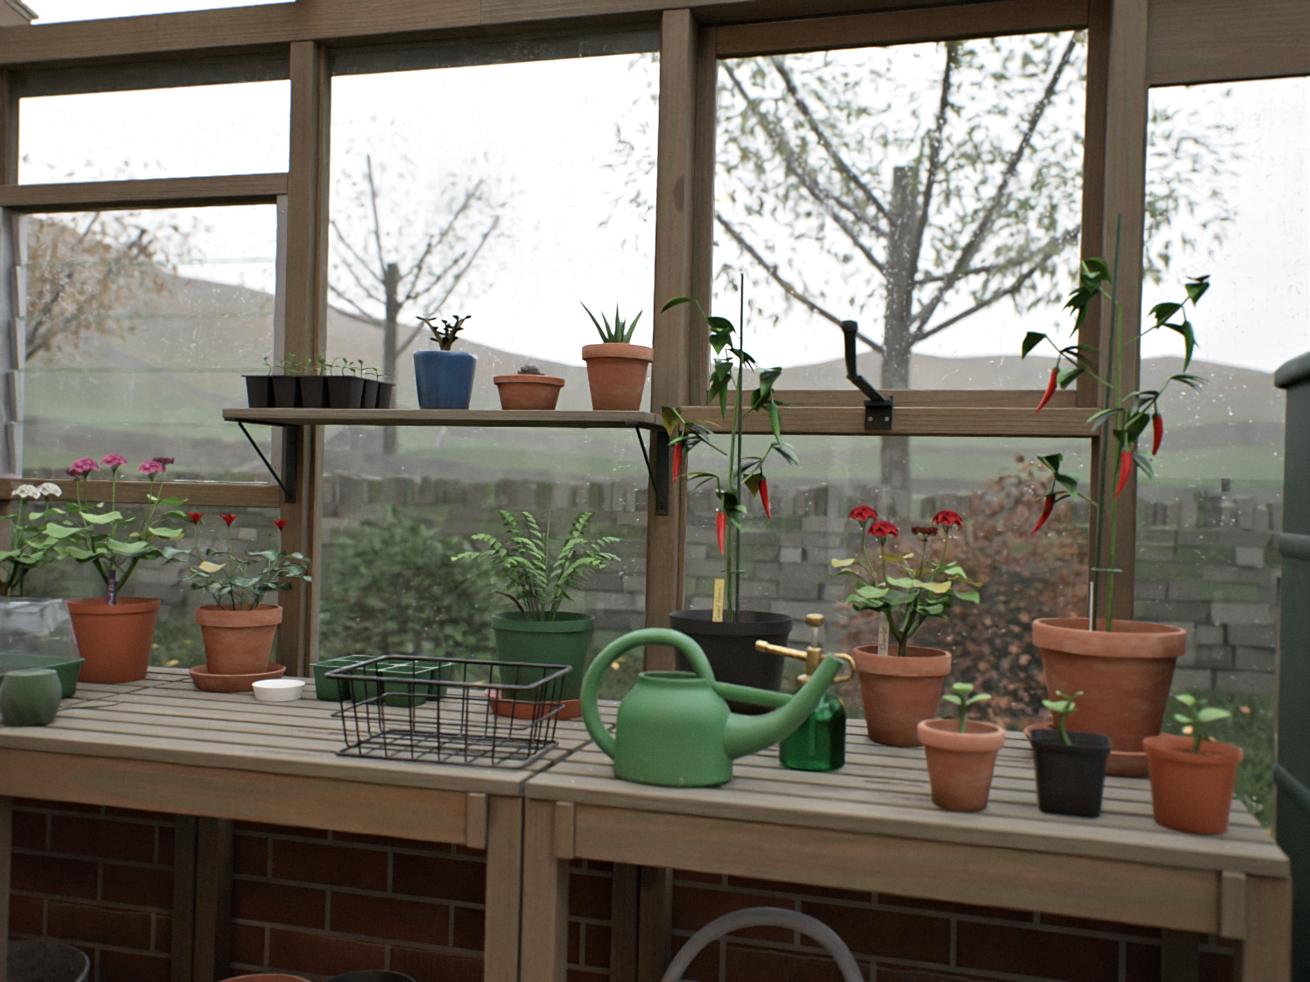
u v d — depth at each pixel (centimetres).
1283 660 143.1
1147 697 142.8
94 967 210.7
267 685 180.8
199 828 197.4
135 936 208.5
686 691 130.9
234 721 161.5
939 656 154.1
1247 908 111.5
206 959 196.8
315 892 199.0
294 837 200.2
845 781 134.7
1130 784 137.5
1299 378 135.5
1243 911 110.7
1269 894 111.0
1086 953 166.1
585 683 135.0
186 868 198.0
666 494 184.7
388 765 136.8
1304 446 136.0
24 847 215.0
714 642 155.3
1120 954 164.9
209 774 141.9
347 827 136.9
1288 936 110.6
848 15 188.1
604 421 170.3
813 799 126.3
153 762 144.1
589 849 128.9
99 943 210.5
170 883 206.7
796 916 138.8
